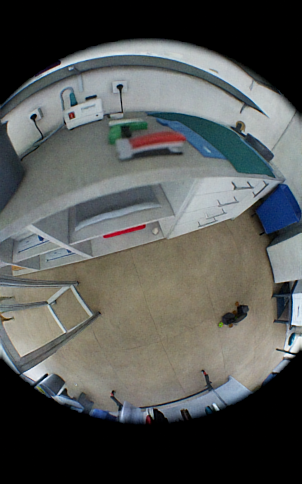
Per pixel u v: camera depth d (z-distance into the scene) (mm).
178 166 222
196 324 809
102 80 203
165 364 617
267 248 1072
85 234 559
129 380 491
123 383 458
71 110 248
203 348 683
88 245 835
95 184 194
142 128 299
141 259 1038
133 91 327
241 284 953
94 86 225
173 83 285
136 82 267
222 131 414
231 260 1060
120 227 583
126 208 585
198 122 412
